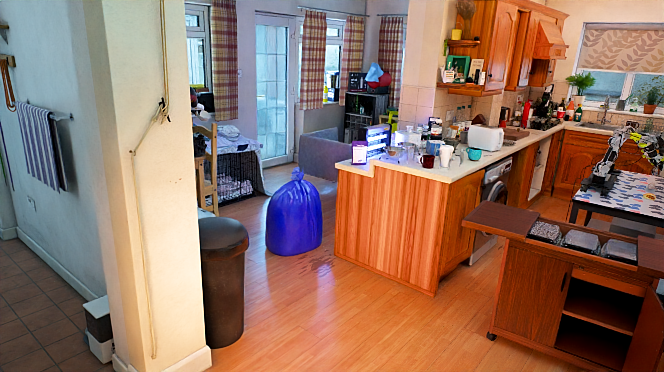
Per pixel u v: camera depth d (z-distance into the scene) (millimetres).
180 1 1737
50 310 2729
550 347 2425
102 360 2289
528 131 4299
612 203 2953
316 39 5743
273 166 6104
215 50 4606
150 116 1751
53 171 2481
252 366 2337
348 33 6249
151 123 1742
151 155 1794
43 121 2395
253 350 2458
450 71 3539
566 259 2265
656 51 4899
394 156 3058
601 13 5068
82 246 2718
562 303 2330
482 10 3486
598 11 5082
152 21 1669
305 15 5566
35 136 2538
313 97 6052
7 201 3569
